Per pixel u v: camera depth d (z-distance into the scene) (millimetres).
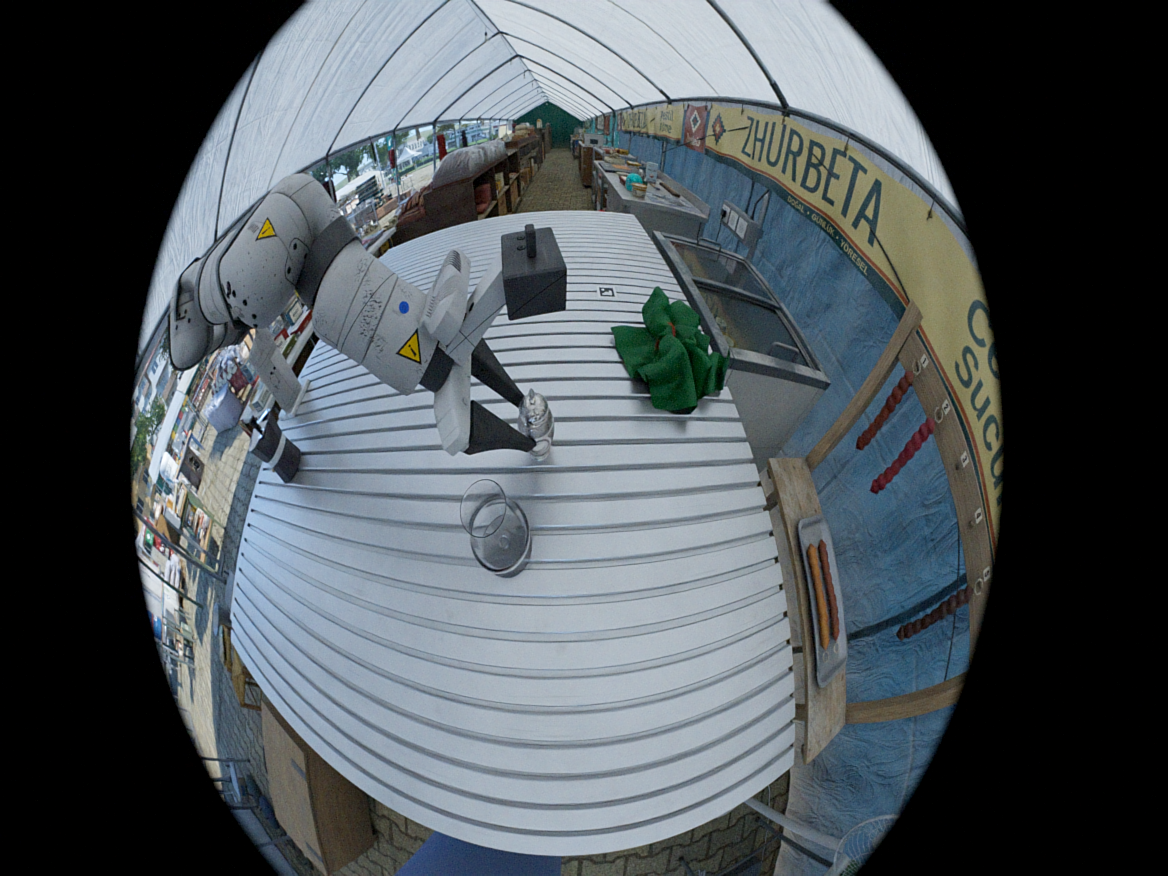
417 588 294
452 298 149
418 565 298
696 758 184
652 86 1441
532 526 328
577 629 270
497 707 234
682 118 1328
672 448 379
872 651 307
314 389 481
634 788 176
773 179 685
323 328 115
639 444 382
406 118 2286
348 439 392
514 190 3411
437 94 2263
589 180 4326
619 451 377
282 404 402
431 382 206
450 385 207
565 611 280
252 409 695
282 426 421
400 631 255
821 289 663
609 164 1980
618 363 472
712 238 1573
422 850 207
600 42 1044
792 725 169
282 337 873
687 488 350
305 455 390
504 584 293
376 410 423
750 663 238
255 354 270
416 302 164
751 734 183
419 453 377
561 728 217
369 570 287
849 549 573
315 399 462
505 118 8387
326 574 273
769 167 676
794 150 465
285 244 66
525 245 168
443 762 184
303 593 249
